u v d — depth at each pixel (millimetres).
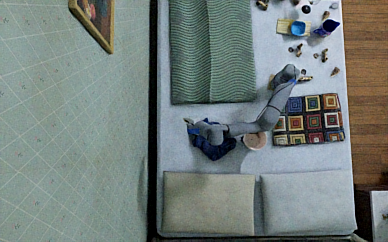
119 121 1317
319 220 1886
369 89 2767
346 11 2847
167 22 2149
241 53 2109
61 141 739
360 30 2829
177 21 2105
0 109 507
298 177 1940
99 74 1042
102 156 1069
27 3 592
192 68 2086
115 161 1245
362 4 2858
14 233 544
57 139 718
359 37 2821
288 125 2058
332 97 2088
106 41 1093
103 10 1062
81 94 874
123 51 1402
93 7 955
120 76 1341
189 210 1885
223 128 1449
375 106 2751
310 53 2143
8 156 528
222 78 2088
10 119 535
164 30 2142
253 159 2056
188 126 1567
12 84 541
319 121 2069
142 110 1908
